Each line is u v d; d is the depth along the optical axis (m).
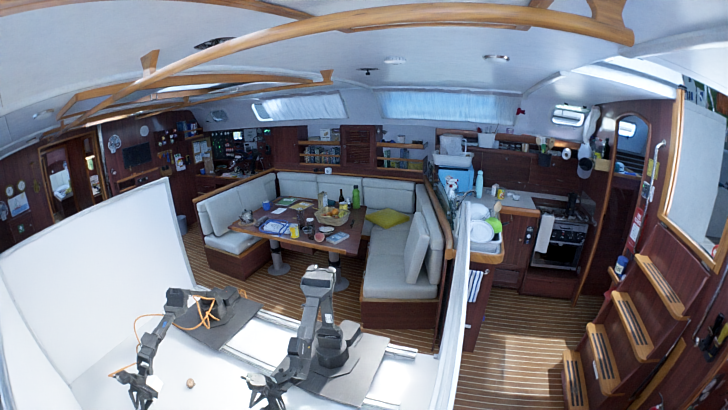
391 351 1.123
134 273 1.165
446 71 1.740
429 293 2.167
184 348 1.101
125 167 3.103
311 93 3.142
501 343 2.036
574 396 1.161
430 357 1.119
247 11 0.471
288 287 2.914
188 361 1.030
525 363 1.788
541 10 0.272
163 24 0.400
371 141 3.515
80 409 0.538
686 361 0.532
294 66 1.502
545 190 2.779
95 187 3.775
